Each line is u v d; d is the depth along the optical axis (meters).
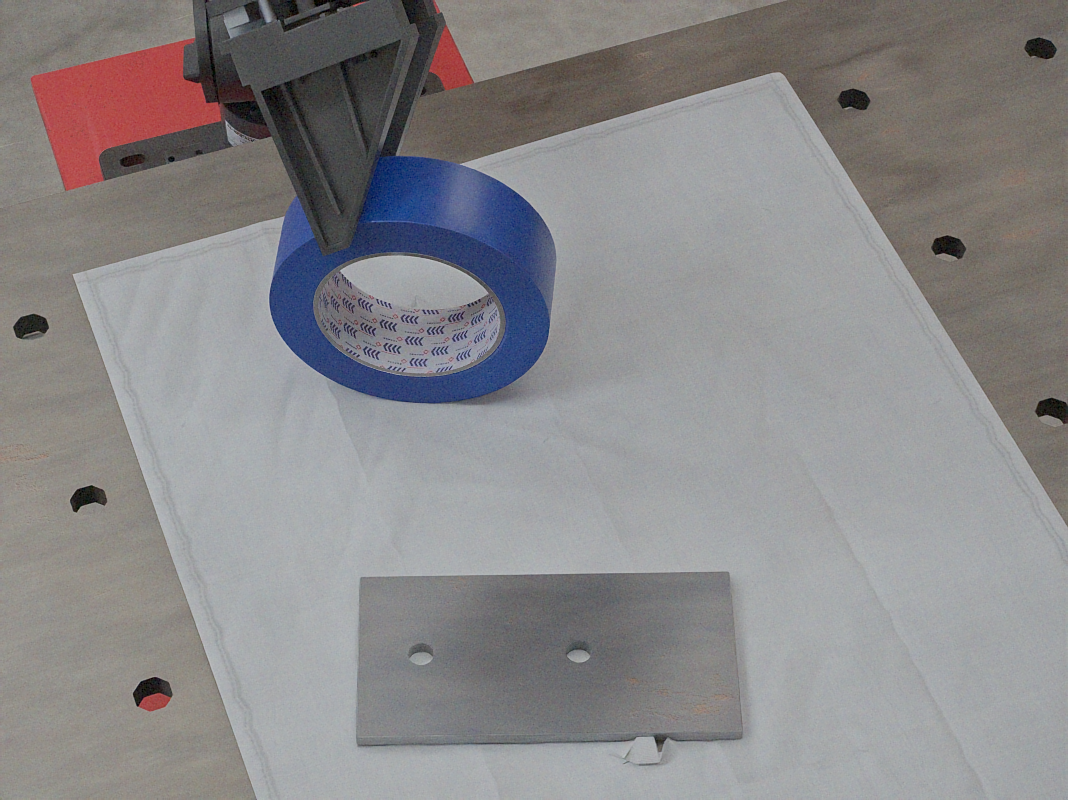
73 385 1.092
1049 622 1.019
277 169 1.172
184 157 1.306
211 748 0.981
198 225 1.150
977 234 1.150
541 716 0.982
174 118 1.349
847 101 1.214
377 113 0.982
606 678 0.993
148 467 1.064
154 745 0.981
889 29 1.233
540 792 0.969
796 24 1.235
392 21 0.952
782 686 0.999
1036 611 1.022
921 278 1.134
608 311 1.119
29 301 1.121
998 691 0.998
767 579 1.031
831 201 1.161
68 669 1.003
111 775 0.973
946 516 1.051
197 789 0.970
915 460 1.069
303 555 1.037
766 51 1.223
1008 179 1.172
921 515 1.051
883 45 1.226
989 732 0.987
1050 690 0.999
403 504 1.053
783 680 1.001
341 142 0.986
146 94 1.360
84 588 1.027
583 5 2.542
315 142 0.987
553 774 0.974
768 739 0.984
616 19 2.530
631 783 0.970
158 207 1.157
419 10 1.028
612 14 2.534
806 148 1.182
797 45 1.226
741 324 1.115
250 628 1.014
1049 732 0.987
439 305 1.120
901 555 1.039
